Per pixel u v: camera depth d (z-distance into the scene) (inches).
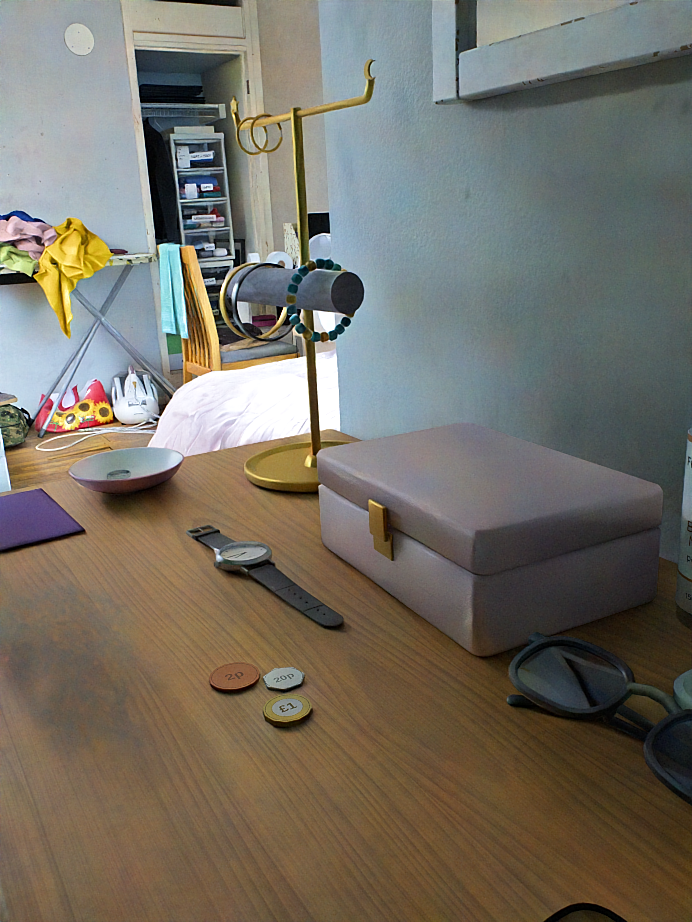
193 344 166.76
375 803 12.93
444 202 27.15
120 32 176.61
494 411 26.96
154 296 192.51
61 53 171.82
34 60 169.60
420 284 29.14
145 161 184.83
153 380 197.76
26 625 19.26
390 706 15.42
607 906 10.84
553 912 10.79
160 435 112.53
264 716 15.22
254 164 198.17
